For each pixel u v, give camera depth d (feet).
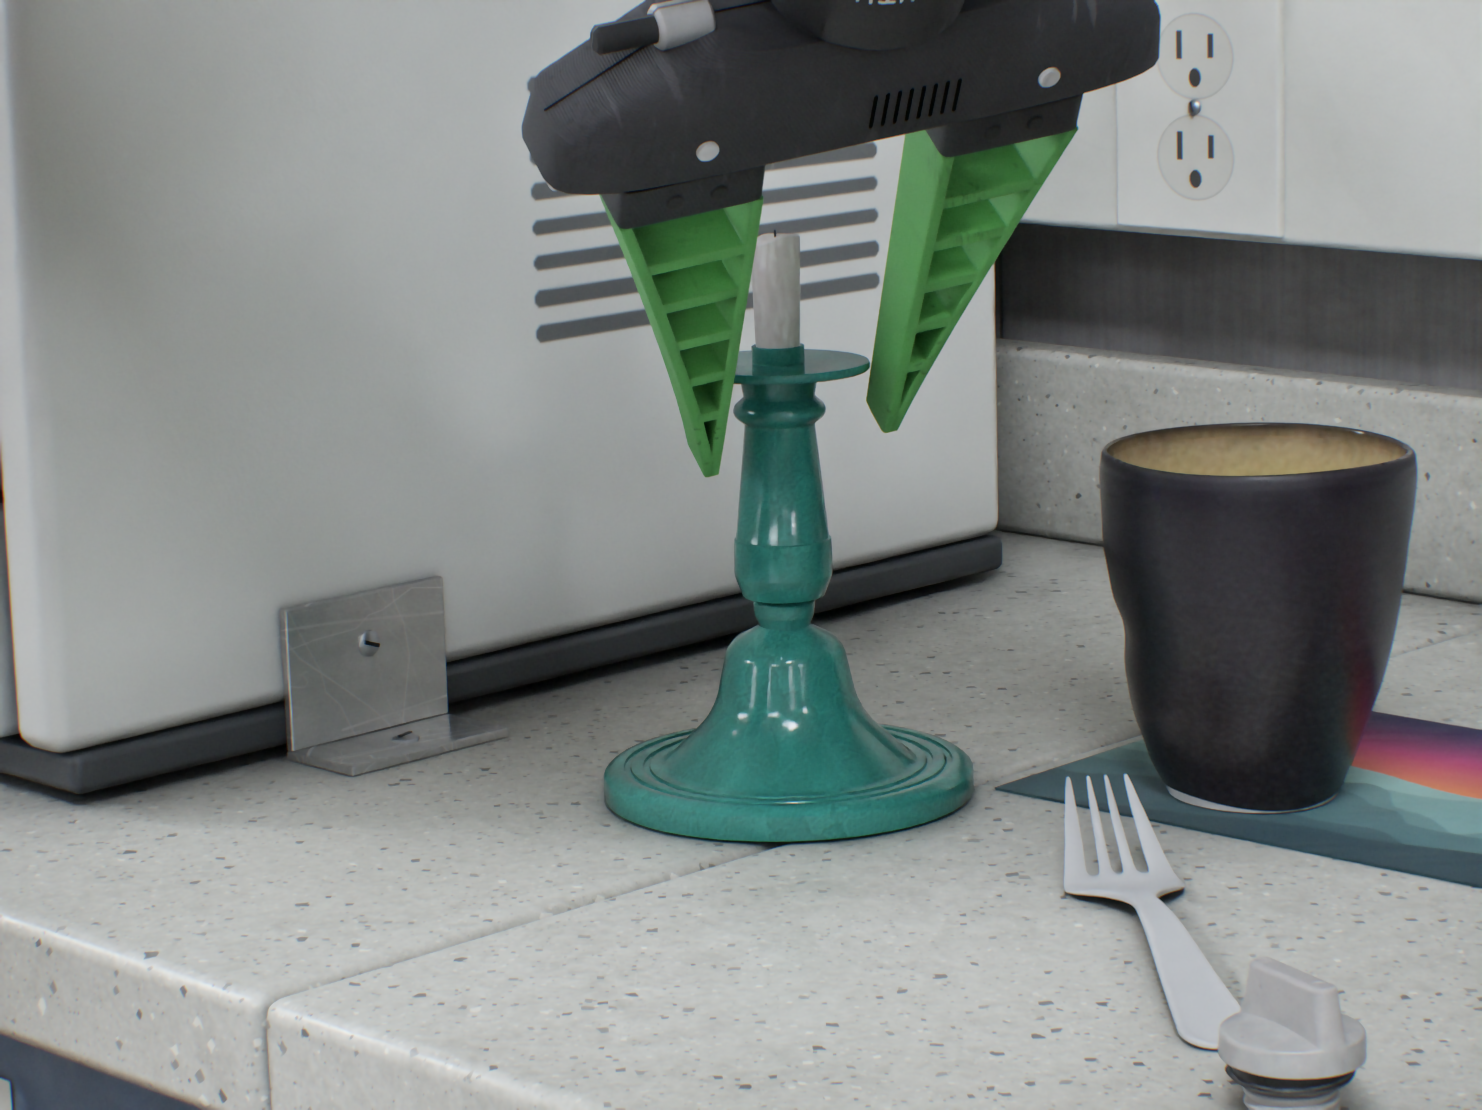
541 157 2.913
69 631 3.367
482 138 3.651
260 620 3.523
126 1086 3.148
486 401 3.694
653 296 3.060
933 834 3.252
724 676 3.357
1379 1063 2.633
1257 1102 2.510
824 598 4.078
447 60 3.607
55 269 3.311
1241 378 4.271
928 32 2.878
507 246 3.690
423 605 3.654
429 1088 2.714
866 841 3.236
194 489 3.450
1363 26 3.964
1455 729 3.547
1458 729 3.547
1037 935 2.955
